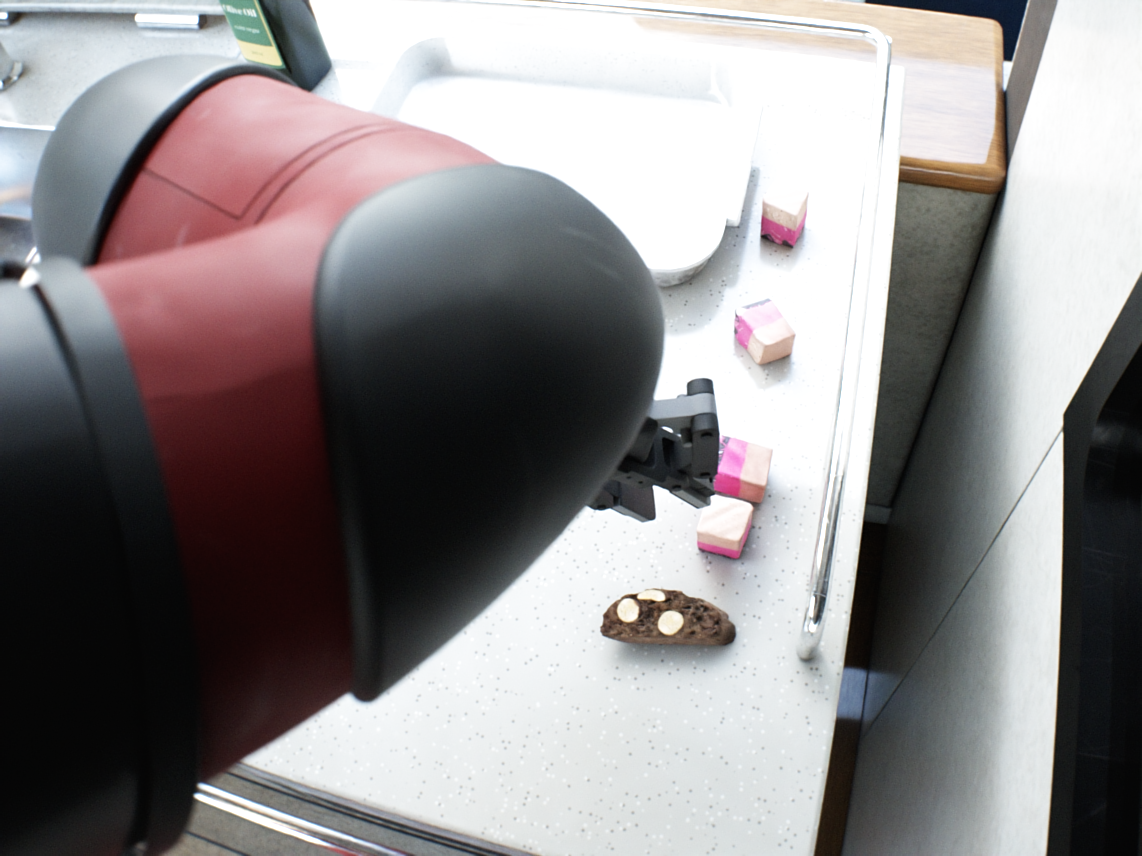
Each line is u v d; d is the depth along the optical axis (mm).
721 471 568
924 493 1120
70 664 93
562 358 161
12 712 88
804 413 616
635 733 508
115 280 120
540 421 155
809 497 582
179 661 103
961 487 873
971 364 929
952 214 928
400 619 134
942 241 962
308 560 121
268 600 116
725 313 666
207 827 1291
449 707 523
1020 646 556
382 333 131
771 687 517
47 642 92
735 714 510
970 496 819
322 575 123
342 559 126
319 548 122
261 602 116
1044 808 438
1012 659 569
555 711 518
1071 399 529
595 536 579
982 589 699
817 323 655
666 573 561
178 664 103
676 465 459
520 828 482
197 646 109
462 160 187
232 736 119
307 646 124
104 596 97
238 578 113
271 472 117
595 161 752
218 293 124
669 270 643
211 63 242
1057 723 439
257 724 123
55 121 861
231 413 115
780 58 816
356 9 1076
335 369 125
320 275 132
